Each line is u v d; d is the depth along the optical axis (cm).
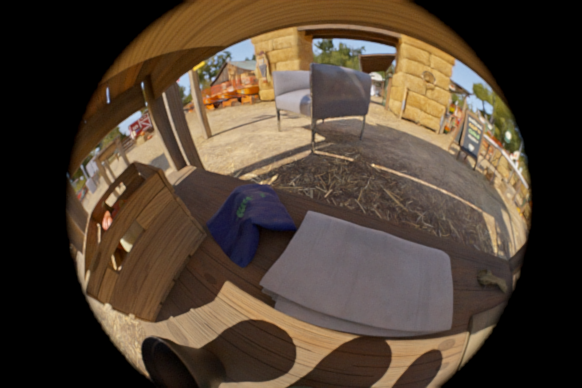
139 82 17.7
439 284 16.7
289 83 114.2
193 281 22.8
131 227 16.3
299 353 14.7
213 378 6.3
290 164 105.4
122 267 9.7
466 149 112.0
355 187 86.0
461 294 14.1
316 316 18.2
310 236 27.7
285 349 15.3
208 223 32.1
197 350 10.3
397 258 22.6
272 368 12.4
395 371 8.3
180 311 17.5
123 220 10.8
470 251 20.7
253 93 351.5
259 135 153.5
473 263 17.8
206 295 21.2
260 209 27.2
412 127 217.0
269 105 317.7
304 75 113.0
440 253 21.0
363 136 147.0
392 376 7.6
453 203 72.2
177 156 51.9
